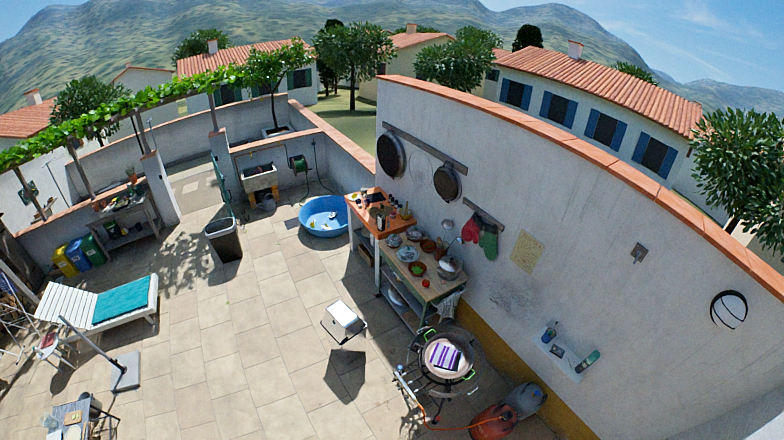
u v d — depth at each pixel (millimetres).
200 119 5689
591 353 1287
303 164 4559
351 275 3361
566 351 1527
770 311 388
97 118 1987
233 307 2773
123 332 2095
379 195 3262
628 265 1091
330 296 3074
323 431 1834
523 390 1729
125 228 3100
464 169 2033
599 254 1250
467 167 2013
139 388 1657
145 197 3062
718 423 504
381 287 3025
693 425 655
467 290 2465
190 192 4748
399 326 2811
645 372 1004
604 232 1196
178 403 1701
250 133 6779
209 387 1942
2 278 999
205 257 3354
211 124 5955
